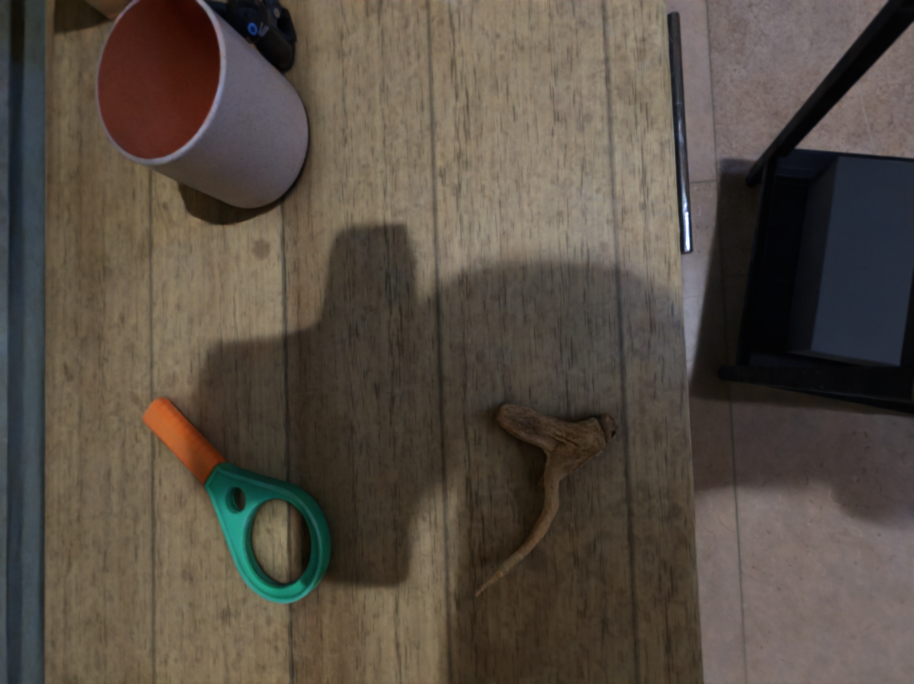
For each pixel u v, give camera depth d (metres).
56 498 0.352
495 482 0.280
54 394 0.355
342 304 0.306
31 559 0.371
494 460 0.281
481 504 0.281
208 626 0.320
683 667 0.254
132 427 0.339
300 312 0.312
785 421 0.960
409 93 0.300
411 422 0.293
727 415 0.984
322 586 0.302
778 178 0.842
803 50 0.976
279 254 0.317
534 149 0.282
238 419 0.320
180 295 0.334
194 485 0.326
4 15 0.365
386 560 0.293
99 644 0.339
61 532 0.350
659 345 0.262
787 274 0.834
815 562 0.940
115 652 0.335
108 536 0.340
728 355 0.988
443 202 0.293
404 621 0.289
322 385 0.307
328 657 0.300
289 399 0.312
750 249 0.985
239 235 0.325
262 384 0.317
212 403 0.325
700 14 1.023
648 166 0.267
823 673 0.930
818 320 0.731
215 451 0.315
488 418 0.282
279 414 0.313
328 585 0.301
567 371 0.273
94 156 0.355
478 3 0.292
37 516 0.376
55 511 0.351
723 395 0.987
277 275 0.317
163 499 0.331
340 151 0.310
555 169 0.278
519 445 0.278
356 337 0.303
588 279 0.272
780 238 0.838
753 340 0.842
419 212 0.296
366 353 0.301
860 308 0.719
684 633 0.255
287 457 0.311
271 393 0.315
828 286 0.730
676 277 0.262
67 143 0.361
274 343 0.316
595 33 0.276
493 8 0.290
